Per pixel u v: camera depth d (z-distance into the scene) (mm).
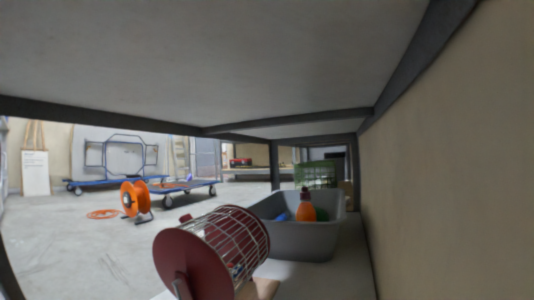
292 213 997
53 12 56
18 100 124
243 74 229
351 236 660
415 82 169
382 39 147
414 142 195
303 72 231
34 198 1095
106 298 329
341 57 190
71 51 104
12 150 1031
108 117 304
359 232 684
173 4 98
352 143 989
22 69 83
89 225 877
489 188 61
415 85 170
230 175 4055
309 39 157
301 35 151
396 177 281
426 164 161
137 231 947
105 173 2083
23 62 76
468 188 84
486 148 66
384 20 119
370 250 517
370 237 544
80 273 392
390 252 280
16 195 956
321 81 263
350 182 1952
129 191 1122
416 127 184
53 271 316
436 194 135
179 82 231
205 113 413
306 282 412
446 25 77
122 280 451
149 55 154
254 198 2003
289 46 169
